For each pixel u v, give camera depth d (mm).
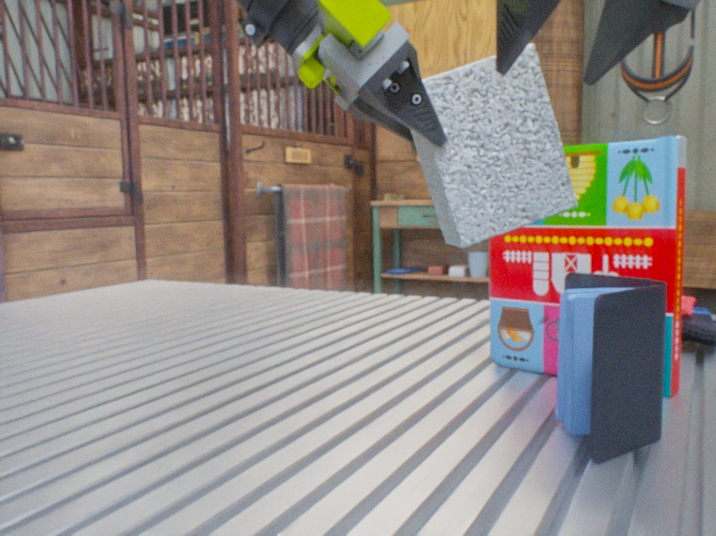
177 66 3062
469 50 4468
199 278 3240
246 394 559
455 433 452
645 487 365
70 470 405
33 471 401
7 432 469
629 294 399
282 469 397
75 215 2582
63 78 6208
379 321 858
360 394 548
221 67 3316
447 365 642
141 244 2886
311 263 3775
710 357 645
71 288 2580
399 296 1066
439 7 4532
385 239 4919
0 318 927
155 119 2934
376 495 369
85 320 900
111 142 2730
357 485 374
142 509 349
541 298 585
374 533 320
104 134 2697
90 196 2649
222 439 448
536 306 589
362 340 749
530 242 587
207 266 3289
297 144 3817
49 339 781
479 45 4432
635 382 410
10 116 2329
